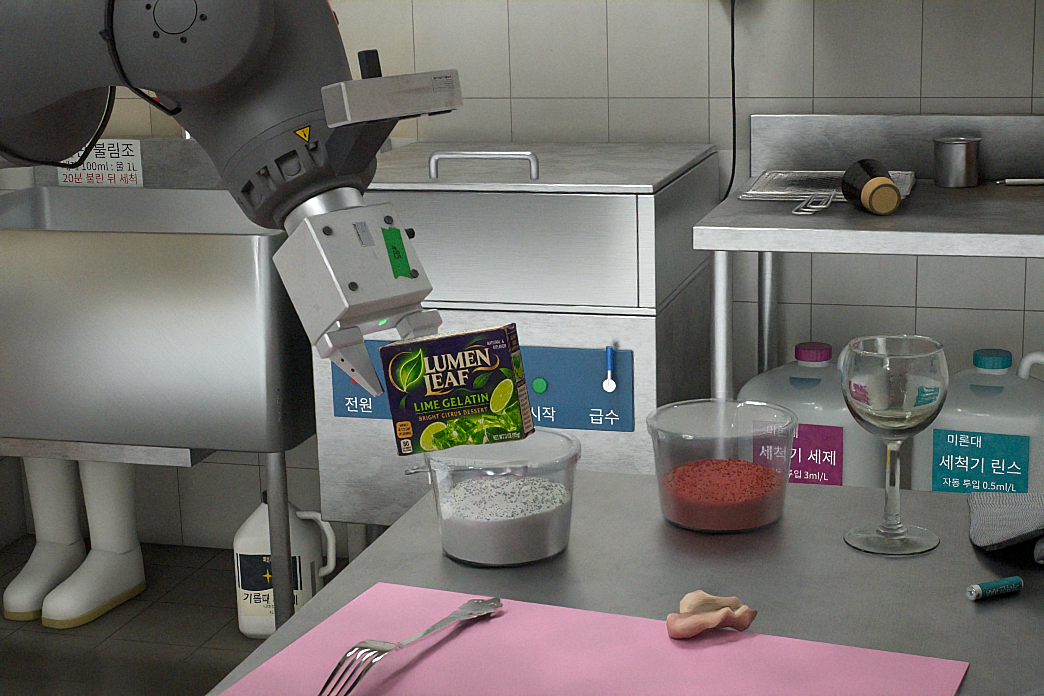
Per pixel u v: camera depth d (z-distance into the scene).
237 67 1.124
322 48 1.169
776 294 3.420
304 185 1.152
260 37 1.127
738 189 3.265
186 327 3.180
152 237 3.159
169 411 3.229
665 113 3.460
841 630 1.194
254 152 1.146
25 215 3.769
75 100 1.209
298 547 3.386
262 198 1.154
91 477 3.595
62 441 3.330
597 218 2.919
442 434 1.125
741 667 1.130
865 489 1.489
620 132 3.494
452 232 2.996
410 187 3.001
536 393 3.010
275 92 1.146
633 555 1.348
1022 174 3.275
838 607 1.234
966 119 3.281
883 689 1.092
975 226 2.802
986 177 3.294
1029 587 1.261
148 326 3.202
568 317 2.972
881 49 3.318
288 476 3.875
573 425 3.004
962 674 1.110
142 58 1.130
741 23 3.380
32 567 3.647
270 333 3.145
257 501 3.911
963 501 1.451
